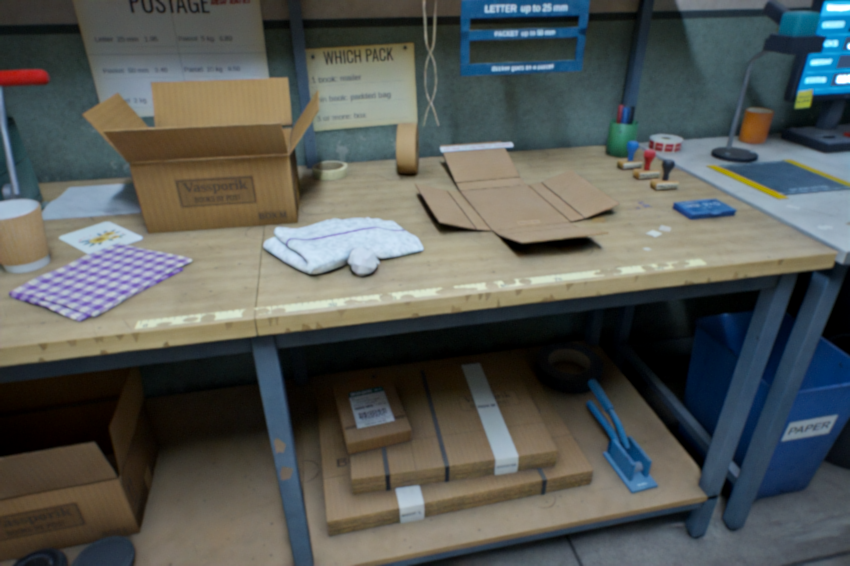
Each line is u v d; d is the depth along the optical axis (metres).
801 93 1.662
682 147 1.738
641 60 1.624
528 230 1.182
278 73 1.491
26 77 1.159
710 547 1.552
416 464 1.433
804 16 1.352
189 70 1.442
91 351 0.874
